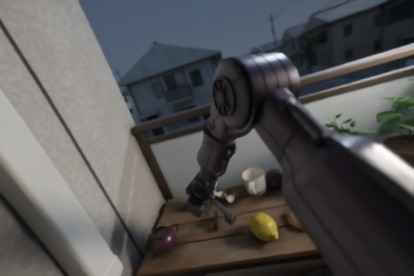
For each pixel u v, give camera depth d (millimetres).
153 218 802
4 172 329
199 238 635
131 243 635
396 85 707
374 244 84
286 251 507
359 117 756
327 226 103
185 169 891
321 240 109
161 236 582
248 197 757
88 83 637
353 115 754
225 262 530
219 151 277
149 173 870
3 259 333
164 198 946
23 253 361
